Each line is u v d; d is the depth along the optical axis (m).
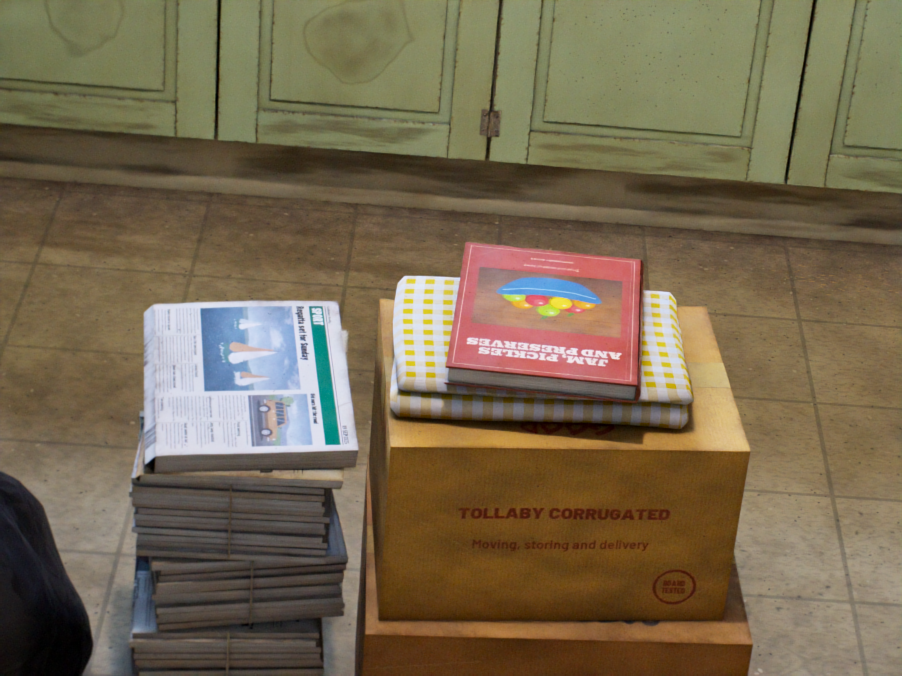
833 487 3.162
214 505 2.346
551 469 2.314
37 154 3.662
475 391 2.306
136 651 2.414
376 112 3.586
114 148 3.660
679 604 2.422
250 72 3.540
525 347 2.327
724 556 2.397
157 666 2.431
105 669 2.690
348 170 3.690
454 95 3.568
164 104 3.564
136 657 2.417
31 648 2.463
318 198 3.714
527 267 2.466
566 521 2.350
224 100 3.562
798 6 3.507
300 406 2.399
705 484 2.347
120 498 2.978
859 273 3.689
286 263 3.535
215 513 2.356
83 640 2.580
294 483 2.331
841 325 3.542
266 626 2.437
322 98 3.567
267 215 3.659
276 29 3.507
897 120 3.610
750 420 3.286
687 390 2.333
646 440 2.331
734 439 2.348
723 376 2.449
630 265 2.492
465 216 3.721
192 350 2.473
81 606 2.591
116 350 3.278
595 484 2.332
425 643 2.375
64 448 3.061
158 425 2.348
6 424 3.095
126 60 3.527
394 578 2.359
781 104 3.589
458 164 3.689
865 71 3.567
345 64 3.539
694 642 2.404
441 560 2.355
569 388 2.295
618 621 2.422
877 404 3.357
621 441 2.325
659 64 3.552
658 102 3.585
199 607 2.401
